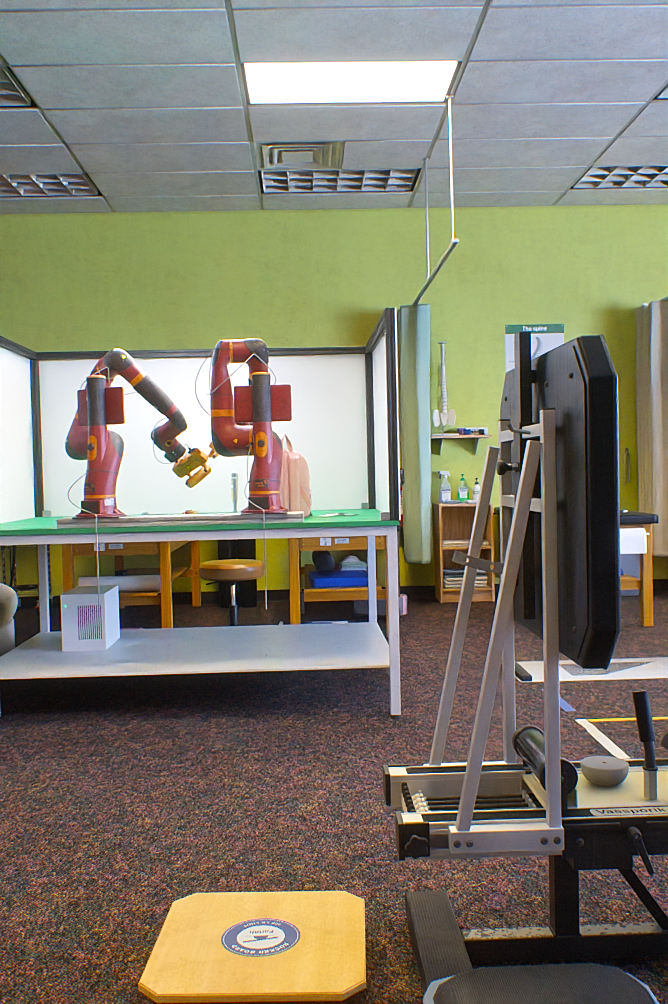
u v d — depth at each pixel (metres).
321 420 5.429
